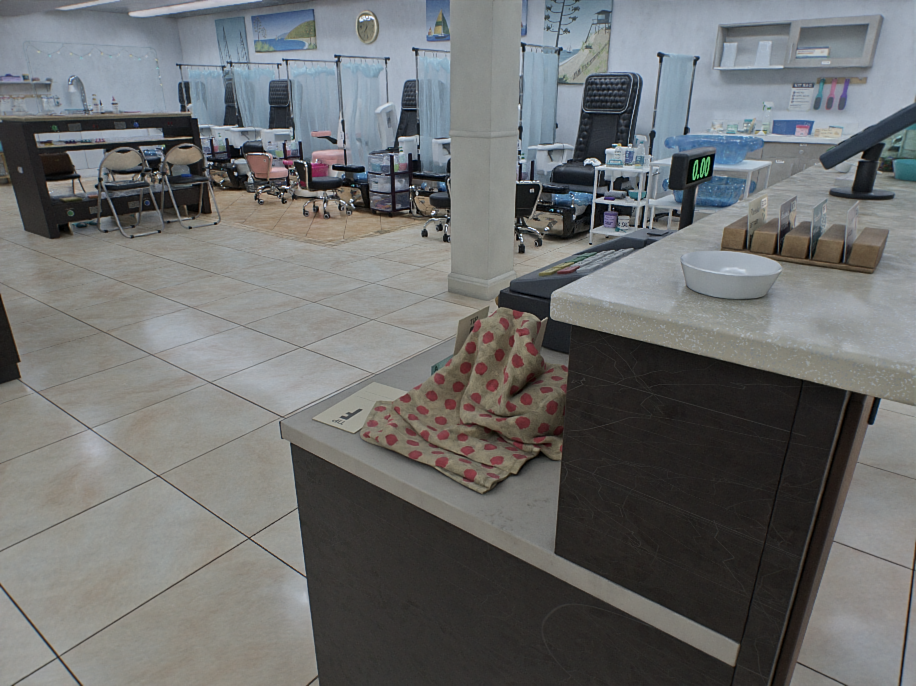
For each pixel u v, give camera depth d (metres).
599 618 0.694
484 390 0.925
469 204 3.830
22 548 1.824
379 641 1.011
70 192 8.280
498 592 0.789
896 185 1.216
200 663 1.455
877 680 1.410
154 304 3.911
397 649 0.984
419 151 6.830
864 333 0.477
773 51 5.368
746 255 0.605
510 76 3.610
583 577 0.690
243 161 8.730
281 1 8.515
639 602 0.652
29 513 1.975
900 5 4.779
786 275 0.627
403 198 6.700
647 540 0.622
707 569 0.589
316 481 0.980
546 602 0.740
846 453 0.538
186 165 6.618
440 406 0.984
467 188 3.803
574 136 6.741
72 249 5.281
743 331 0.484
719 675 0.618
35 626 1.559
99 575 1.721
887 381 0.431
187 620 1.574
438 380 0.971
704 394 0.538
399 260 4.915
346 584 1.021
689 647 0.630
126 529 1.901
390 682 1.030
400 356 3.136
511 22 3.498
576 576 0.697
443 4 7.202
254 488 2.096
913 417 2.541
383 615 0.979
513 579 0.763
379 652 1.022
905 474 2.164
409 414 0.957
